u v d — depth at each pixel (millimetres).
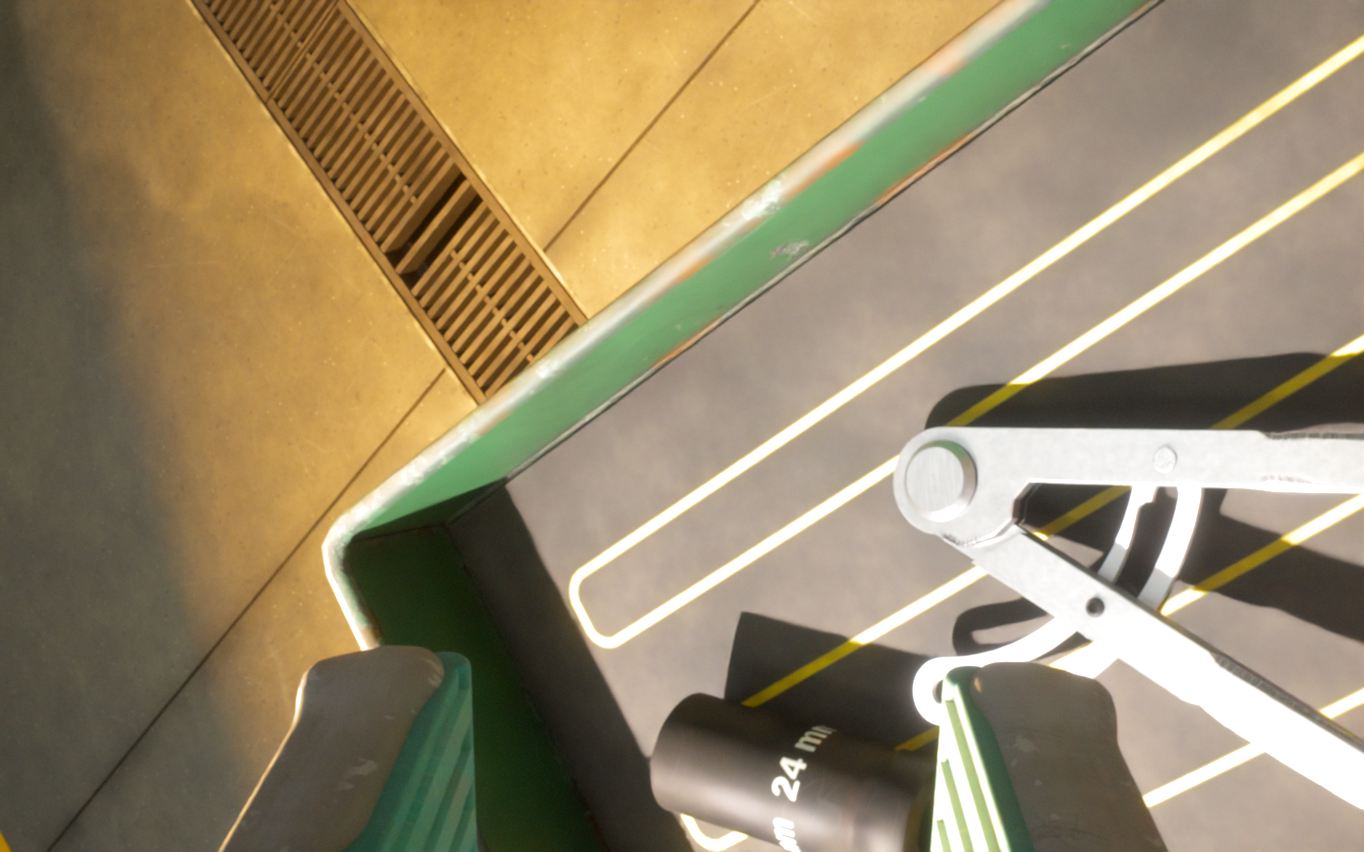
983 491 443
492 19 1596
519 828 514
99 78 1903
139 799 1962
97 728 1993
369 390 1713
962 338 459
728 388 499
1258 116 411
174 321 1862
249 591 1830
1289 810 420
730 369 498
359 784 120
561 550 536
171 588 1899
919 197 462
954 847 133
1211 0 416
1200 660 402
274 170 1763
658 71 1502
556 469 535
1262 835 424
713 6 1467
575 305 1570
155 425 1892
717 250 438
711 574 507
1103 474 423
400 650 140
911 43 1371
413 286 1685
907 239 465
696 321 492
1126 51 429
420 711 132
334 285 1728
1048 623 452
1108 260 436
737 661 505
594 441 526
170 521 1891
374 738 126
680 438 510
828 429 483
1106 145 433
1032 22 398
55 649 2025
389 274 1688
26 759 2076
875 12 1386
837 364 480
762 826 464
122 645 1955
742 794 464
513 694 544
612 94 1530
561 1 1552
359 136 1697
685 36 1484
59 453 1990
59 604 2013
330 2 1716
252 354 1800
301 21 1736
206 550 1862
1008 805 120
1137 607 414
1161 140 426
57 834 2055
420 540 551
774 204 427
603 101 1535
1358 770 377
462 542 558
